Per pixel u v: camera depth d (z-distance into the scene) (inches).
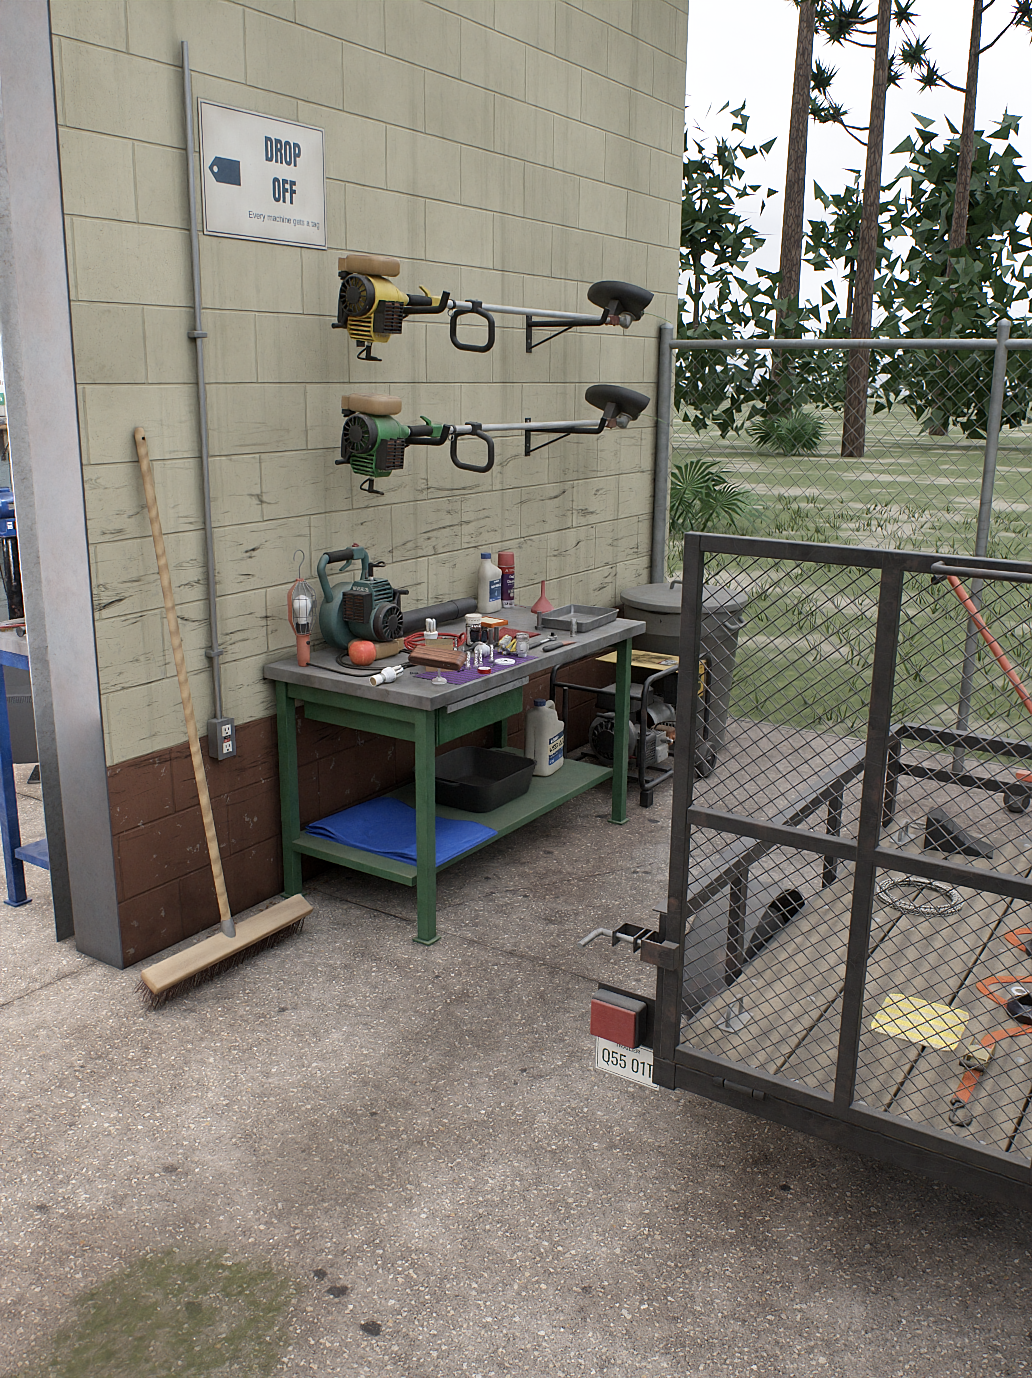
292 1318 83.89
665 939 88.30
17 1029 120.64
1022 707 236.38
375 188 148.61
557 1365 80.09
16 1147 102.12
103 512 122.03
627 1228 93.31
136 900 133.36
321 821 152.56
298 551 146.89
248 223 132.14
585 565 206.82
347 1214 94.58
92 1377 78.50
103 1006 125.34
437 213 159.42
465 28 158.44
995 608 327.25
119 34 114.95
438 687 134.77
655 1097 110.53
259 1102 109.13
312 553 149.04
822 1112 84.02
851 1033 79.88
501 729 187.00
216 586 136.49
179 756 135.60
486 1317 84.22
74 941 139.60
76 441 118.44
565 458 196.07
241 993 128.40
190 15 121.50
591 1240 91.97
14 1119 105.98
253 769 145.94
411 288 157.28
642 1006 92.35
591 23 183.48
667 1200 96.56
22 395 125.12
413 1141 103.82
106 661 125.13
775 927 113.94
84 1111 107.35
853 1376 79.23
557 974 133.25
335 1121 106.49
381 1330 82.93
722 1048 87.17
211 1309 84.58
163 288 124.04
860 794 191.63
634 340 209.59
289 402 141.80
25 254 117.01
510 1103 109.44
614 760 176.44
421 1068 114.86
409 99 151.35
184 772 136.59
